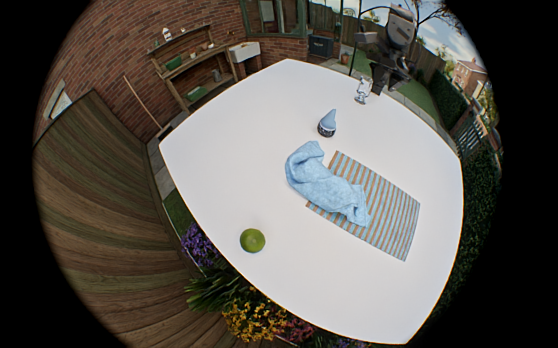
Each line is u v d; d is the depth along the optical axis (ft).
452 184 0.750
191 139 1.959
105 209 1.304
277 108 2.046
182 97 6.675
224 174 1.547
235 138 1.822
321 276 0.848
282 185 1.391
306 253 1.000
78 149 0.954
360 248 0.909
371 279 0.684
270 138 1.739
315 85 2.330
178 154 1.835
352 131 1.639
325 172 1.155
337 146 1.547
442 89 3.845
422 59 5.495
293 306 0.709
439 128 3.942
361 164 1.358
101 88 2.344
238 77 7.666
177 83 5.897
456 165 0.836
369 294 0.586
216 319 1.334
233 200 1.367
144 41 2.906
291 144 1.648
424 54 4.757
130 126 4.821
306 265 0.936
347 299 0.634
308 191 1.200
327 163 1.449
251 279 0.915
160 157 5.340
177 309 0.998
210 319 1.239
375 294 0.557
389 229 0.905
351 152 1.475
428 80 6.495
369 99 1.994
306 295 0.761
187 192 1.475
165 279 1.512
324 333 1.137
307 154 1.398
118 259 0.872
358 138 1.566
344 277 0.788
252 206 1.312
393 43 0.404
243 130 1.881
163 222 3.242
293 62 3.111
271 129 1.821
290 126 1.808
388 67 0.565
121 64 2.669
